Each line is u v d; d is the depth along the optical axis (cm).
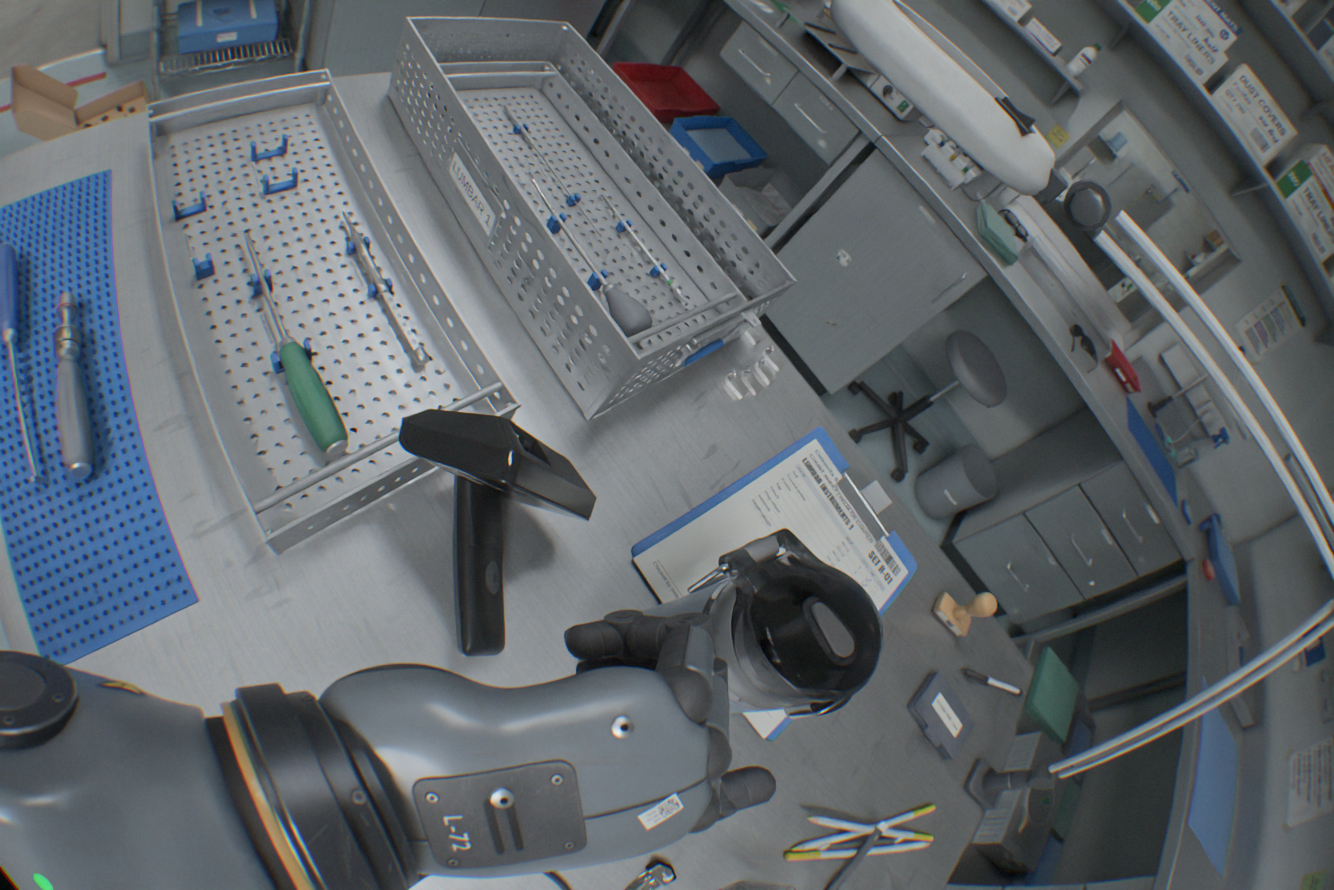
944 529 216.0
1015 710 57.5
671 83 269.9
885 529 63.7
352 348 41.4
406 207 53.4
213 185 39.1
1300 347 145.0
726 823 33.9
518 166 65.8
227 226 38.5
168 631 20.0
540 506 39.1
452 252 53.9
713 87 274.8
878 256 181.4
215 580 24.7
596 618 40.9
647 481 51.8
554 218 60.3
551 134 73.3
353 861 5.2
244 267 38.0
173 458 26.8
